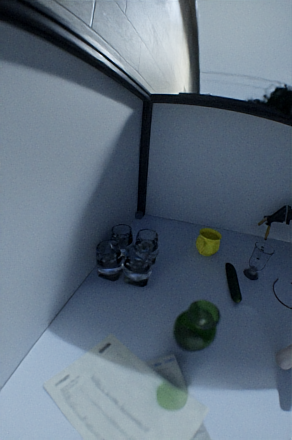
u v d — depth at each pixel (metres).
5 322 0.209
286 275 0.556
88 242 0.498
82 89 0.304
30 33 0.126
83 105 0.328
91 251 0.525
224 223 0.883
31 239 0.276
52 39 0.161
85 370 0.256
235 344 0.328
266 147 0.646
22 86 0.169
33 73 0.176
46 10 0.104
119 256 0.491
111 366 0.274
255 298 0.463
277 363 0.254
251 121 0.616
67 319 0.364
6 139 0.181
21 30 0.112
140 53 0.571
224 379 0.249
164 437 0.146
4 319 0.208
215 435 0.142
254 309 0.424
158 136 0.774
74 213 0.405
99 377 0.247
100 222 0.555
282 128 0.579
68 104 0.283
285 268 0.597
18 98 0.173
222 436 0.138
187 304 0.451
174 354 0.313
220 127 0.674
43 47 0.164
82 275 0.487
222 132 0.682
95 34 0.293
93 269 0.552
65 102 0.273
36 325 0.292
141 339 0.346
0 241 0.206
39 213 0.288
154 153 0.819
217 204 0.848
